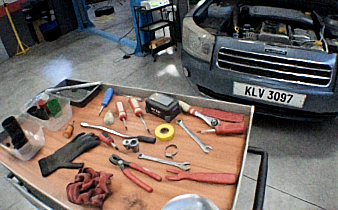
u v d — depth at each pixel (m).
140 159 0.644
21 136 0.712
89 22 5.458
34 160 0.677
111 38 4.387
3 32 4.423
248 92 1.468
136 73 3.013
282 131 1.831
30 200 0.783
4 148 0.740
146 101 0.785
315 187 1.340
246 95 1.490
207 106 0.795
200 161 0.612
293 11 1.826
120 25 5.204
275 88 1.362
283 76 1.351
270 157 1.631
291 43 1.500
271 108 1.491
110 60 3.503
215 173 0.554
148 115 0.806
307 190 1.337
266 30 1.635
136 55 3.487
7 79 3.624
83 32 5.246
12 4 4.368
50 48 4.649
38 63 3.984
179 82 2.689
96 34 4.862
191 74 1.763
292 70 1.298
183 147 0.662
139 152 0.666
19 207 1.474
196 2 6.412
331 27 1.591
